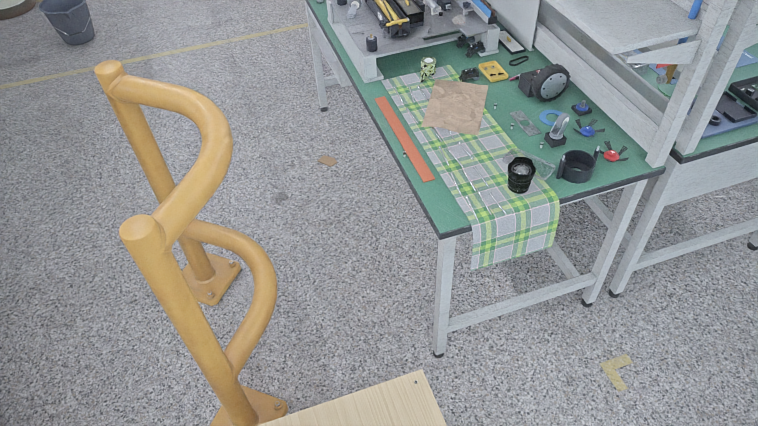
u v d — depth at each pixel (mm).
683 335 2153
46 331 2284
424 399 1447
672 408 1959
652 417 1940
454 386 2048
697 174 1919
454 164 1719
